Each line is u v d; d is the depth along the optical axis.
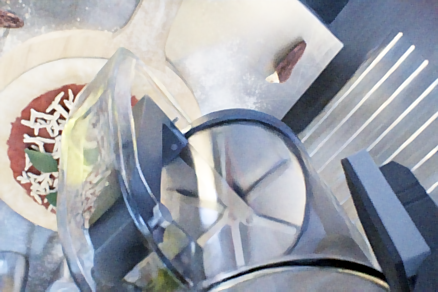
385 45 0.485
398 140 0.432
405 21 0.474
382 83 0.476
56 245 0.639
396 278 0.069
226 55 0.476
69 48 0.415
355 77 0.510
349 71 0.526
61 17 0.404
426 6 0.455
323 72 0.567
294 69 0.514
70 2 0.396
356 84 0.510
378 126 0.460
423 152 0.404
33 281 0.690
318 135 0.539
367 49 0.511
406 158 0.421
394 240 0.069
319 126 0.542
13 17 0.382
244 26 0.457
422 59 0.436
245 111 0.153
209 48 0.465
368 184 0.084
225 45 0.468
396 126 0.443
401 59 0.461
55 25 0.408
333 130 0.515
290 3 0.451
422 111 0.421
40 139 0.470
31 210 0.546
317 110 0.554
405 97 0.444
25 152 0.475
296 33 0.479
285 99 0.544
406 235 0.068
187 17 0.434
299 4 0.455
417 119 0.420
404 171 0.087
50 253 0.649
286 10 0.456
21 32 0.404
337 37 0.499
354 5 0.568
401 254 0.066
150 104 0.134
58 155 0.490
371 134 0.464
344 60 0.540
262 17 0.455
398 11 0.487
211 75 0.490
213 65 0.481
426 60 0.432
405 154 0.424
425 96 0.424
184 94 0.485
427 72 0.430
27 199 0.536
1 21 0.376
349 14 0.571
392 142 0.438
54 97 0.444
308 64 0.513
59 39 0.406
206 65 0.480
